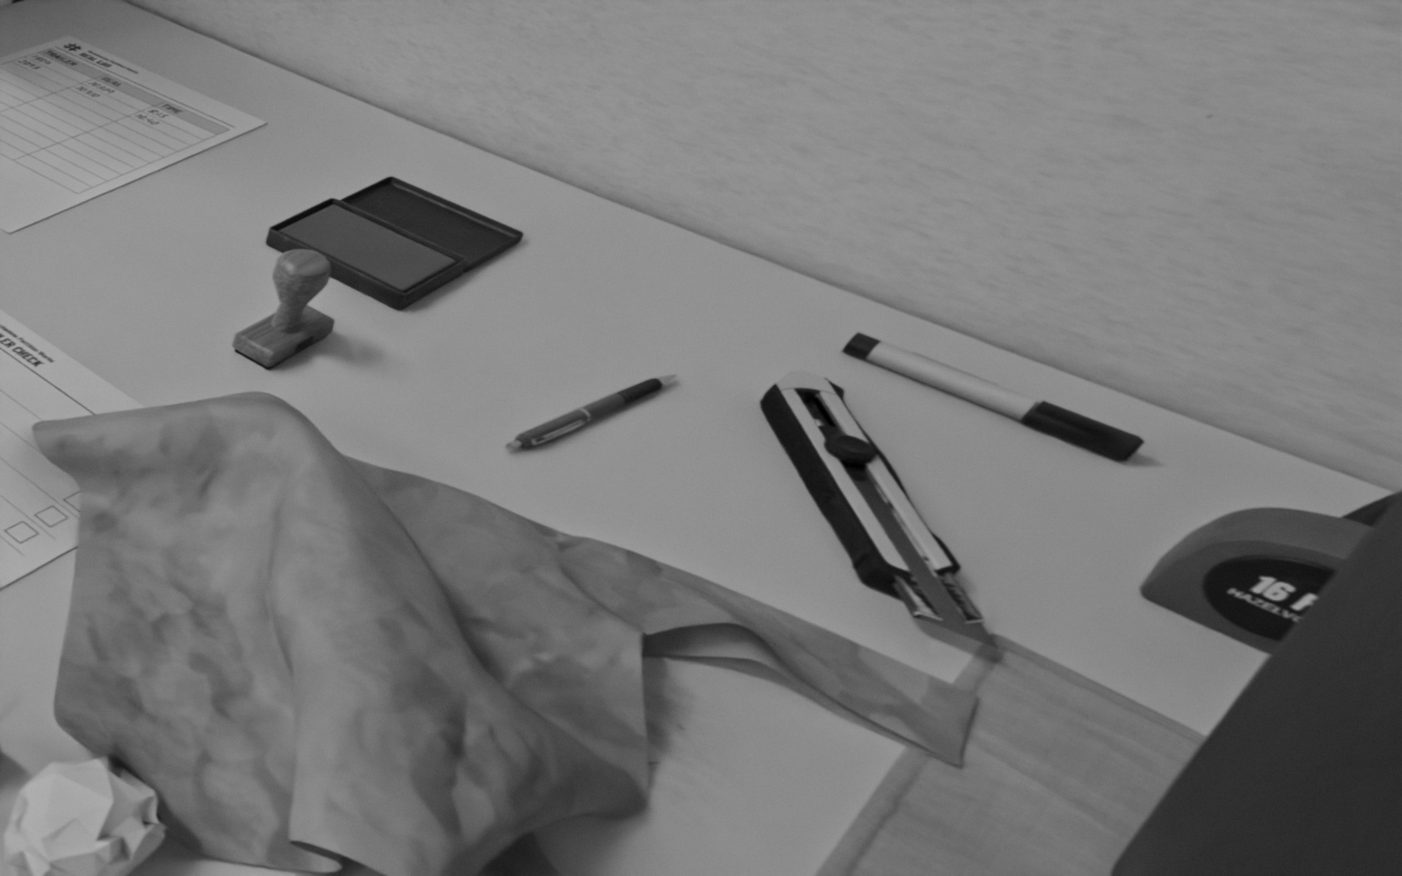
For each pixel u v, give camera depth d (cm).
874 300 92.5
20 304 82.4
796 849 55.9
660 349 83.9
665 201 98.8
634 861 54.6
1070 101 80.6
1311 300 78.2
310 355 80.5
